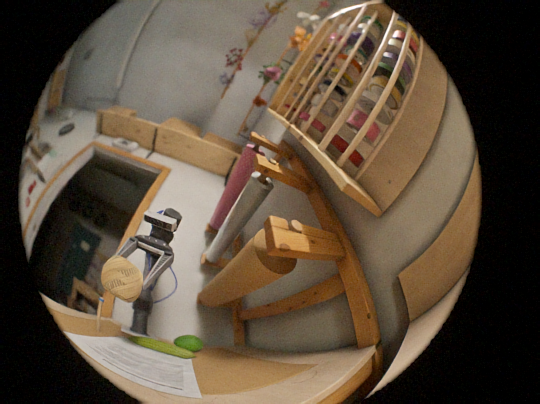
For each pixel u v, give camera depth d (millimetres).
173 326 443
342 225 353
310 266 405
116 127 1003
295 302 342
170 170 1202
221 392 53
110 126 972
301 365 135
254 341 444
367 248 258
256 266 243
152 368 66
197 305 594
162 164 1219
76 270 1057
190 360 170
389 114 171
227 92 1475
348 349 128
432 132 106
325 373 72
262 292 568
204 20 768
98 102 1074
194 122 1679
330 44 325
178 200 1042
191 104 1519
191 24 775
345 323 207
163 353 163
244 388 70
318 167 521
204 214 1077
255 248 251
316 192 410
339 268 256
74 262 1113
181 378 70
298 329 315
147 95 1311
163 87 1299
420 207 151
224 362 196
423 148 140
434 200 116
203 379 86
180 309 533
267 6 464
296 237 224
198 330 487
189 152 1332
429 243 108
